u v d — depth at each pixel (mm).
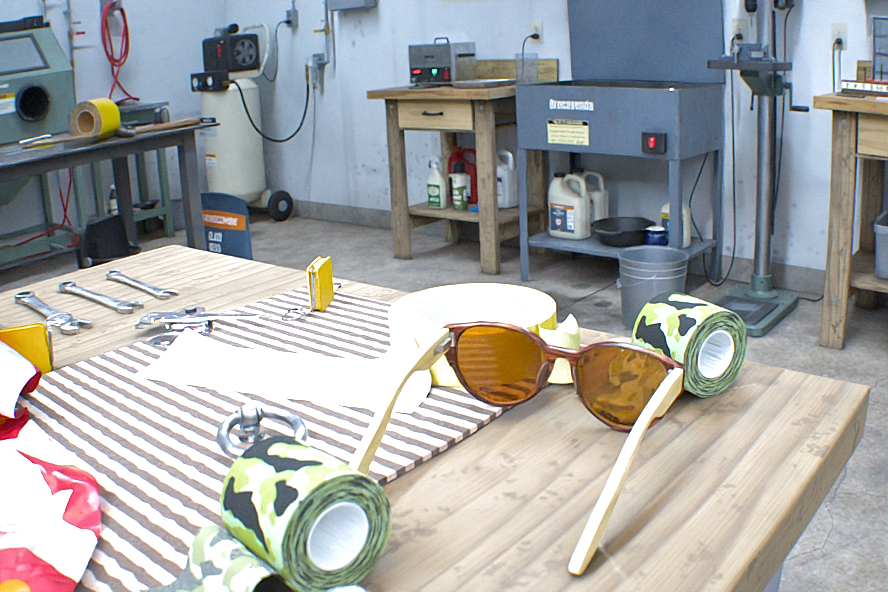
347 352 605
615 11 3683
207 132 5129
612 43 3746
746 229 3630
